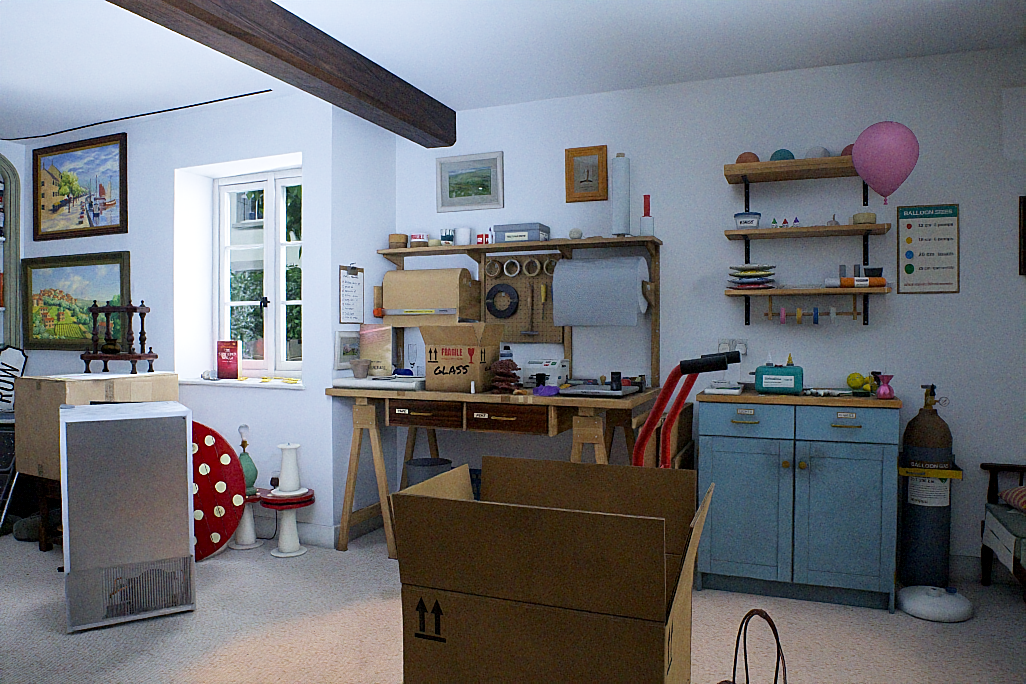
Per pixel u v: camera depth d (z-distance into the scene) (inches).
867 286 124.52
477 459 163.78
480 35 121.36
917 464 121.16
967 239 125.17
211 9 95.45
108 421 105.72
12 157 184.82
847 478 113.62
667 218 146.29
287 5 108.80
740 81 140.22
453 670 46.13
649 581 40.82
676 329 145.87
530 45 125.81
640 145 148.25
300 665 95.66
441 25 117.15
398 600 119.78
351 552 145.67
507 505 43.39
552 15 113.40
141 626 107.04
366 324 154.62
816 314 129.29
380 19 114.55
